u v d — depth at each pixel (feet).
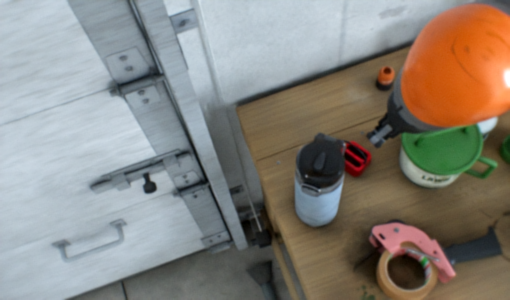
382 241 3.561
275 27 3.632
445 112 2.163
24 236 4.664
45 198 4.203
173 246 6.150
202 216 5.636
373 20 3.942
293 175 3.978
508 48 2.018
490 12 2.102
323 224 3.757
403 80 2.353
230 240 6.601
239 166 5.353
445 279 3.624
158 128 3.854
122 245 5.605
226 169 5.313
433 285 3.452
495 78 1.988
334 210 3.615
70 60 2.954
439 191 3.856
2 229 4.414
